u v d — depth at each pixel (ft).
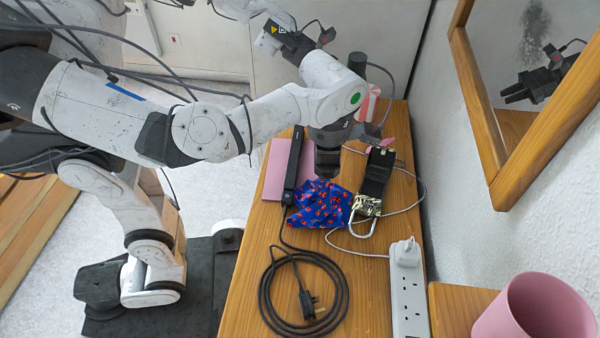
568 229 1.329
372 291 2.574
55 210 5.913
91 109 1.476
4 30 1.331
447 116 2.839
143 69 8.792
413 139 3.891
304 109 1.895
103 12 1.909
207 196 6.505
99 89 1.501
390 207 3.048
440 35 3.283
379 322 2.436
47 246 5.818
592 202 1.226
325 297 2.541
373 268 2.688
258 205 3.042
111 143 1.547
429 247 2.939
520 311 1.274
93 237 5.934
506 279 1.717
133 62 8.732
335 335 2.378
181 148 1.579
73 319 5.090
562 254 1.347
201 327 4.503
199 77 8.760
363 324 2.426
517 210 1.685
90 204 6.356
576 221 1.292
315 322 2.412
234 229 5.258
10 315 5.115
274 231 2.881
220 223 5.404
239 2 3.151
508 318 1.051
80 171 2.575
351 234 2.873
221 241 5.128
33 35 1.450
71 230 6.014
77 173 2.586
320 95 1.866
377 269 2.684
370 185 3.177
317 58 2.066
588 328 1.036
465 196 2.312
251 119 1.789
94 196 6.469
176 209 3.802
